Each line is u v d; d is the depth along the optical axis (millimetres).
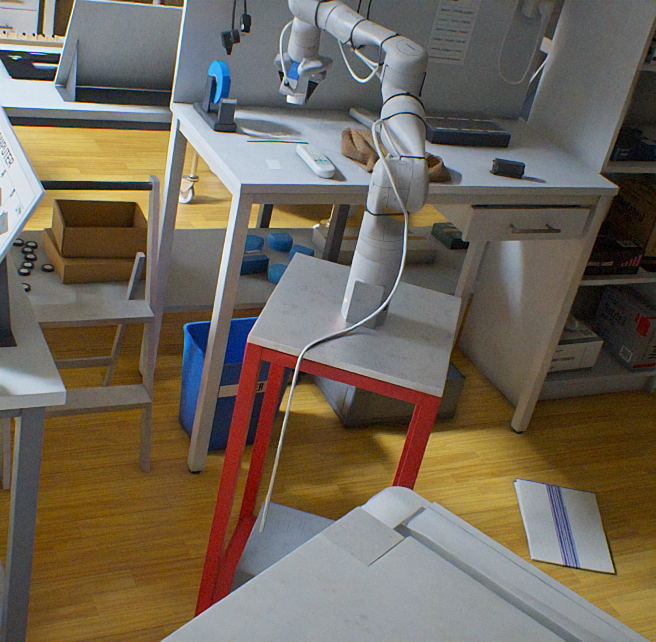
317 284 2188
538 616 1063
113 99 2970
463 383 3406
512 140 3239
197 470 2962
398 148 2056
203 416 2865
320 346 1972
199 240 3797
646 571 3005
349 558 1074
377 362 1964
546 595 1084
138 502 2817
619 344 3865
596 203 3082
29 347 1820
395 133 2061
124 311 2753
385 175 1926
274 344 1952
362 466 3161
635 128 3646
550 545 3006
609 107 3151
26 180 1743
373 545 1099
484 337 3776
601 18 3161
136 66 2992
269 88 3008
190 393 3045
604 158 3182
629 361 3823
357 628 992
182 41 2823
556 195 2996
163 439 3076
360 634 986
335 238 3488
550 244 3426
